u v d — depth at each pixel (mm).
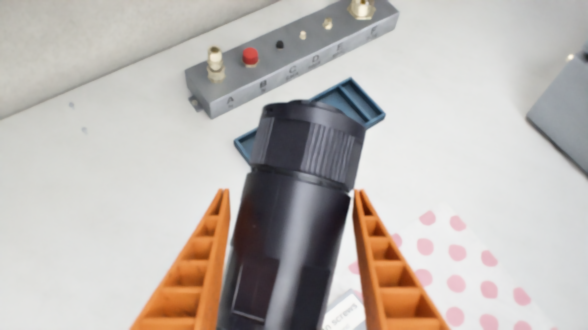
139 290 512
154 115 619
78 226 541
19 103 602
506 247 568
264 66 627
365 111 643
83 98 623
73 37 576
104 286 512
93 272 518
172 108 626
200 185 576
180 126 614
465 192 599
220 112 619
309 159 185
